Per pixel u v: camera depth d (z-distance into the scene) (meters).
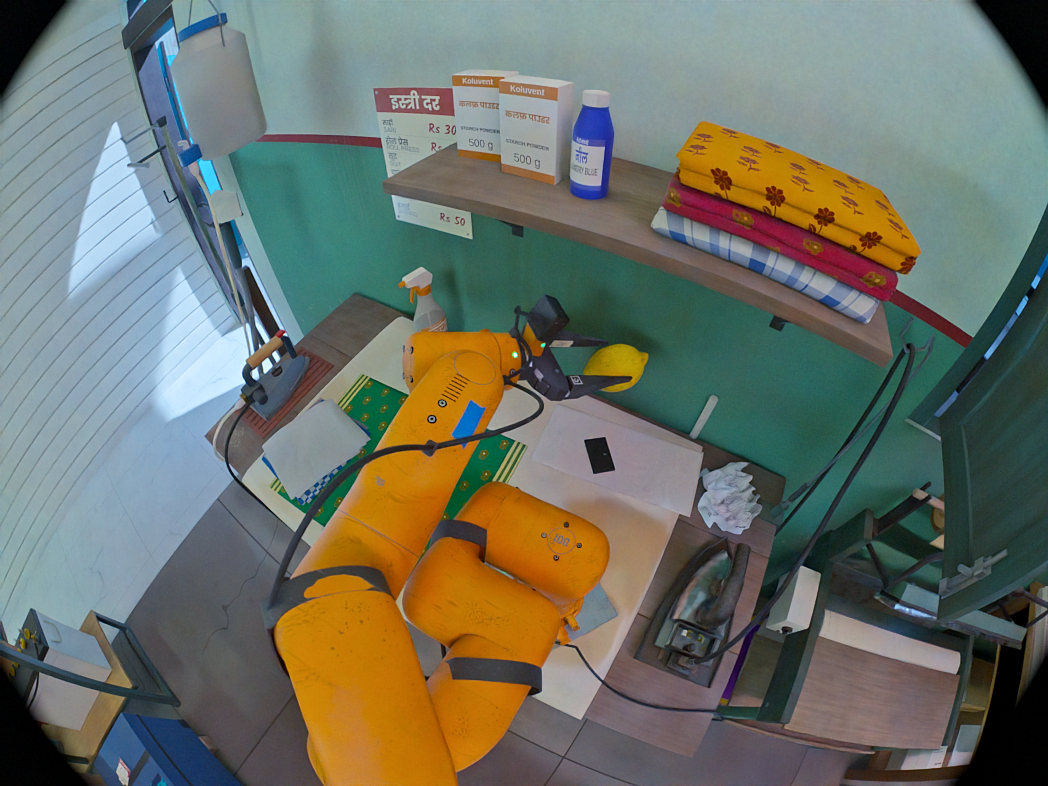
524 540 0.418
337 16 0.570
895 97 0.286
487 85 0.467
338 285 1.292
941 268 0.380
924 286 0.415
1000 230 0.274
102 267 1.388
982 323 0.368
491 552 0.428
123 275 1.528
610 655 0.602
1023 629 0.298
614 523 0.750
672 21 0.384
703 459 0.863
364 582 0.233
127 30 0.780
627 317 0.791
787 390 0.692
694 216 0.372
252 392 0.878
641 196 0.486
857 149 0.368
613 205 0.466
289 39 0.650
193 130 0.478
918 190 0.342
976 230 0.307
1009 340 0.332
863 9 0.230
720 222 0.362
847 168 0.394
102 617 0.971
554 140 0.453
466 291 0.986
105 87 0.931
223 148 0.518
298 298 1.542
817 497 0.823
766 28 0.328
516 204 0.465
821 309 0.354
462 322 1.081
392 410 0.912
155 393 1.953
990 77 0.157
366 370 0.994
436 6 0.499
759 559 0.711
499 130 0.513
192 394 2.005
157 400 1.974
